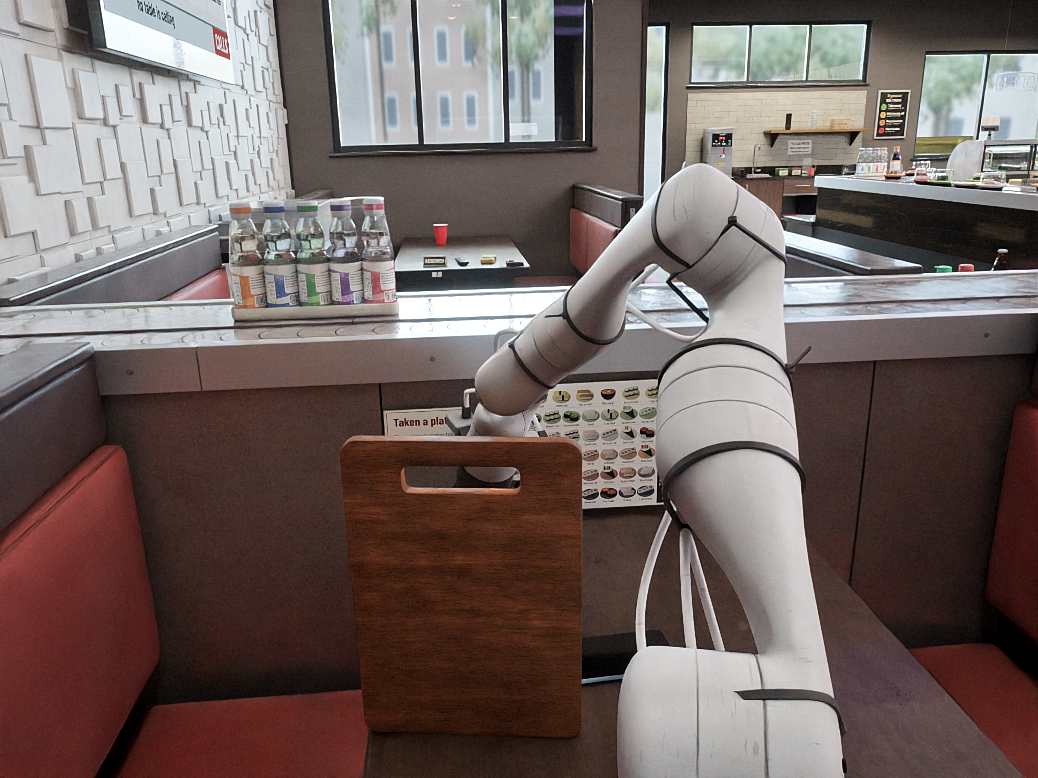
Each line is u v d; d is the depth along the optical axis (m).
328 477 1.285
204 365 1.202
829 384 1.317
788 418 0.511
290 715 1.291
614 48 5.165
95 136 2.295
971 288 1.510
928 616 1.468
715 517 0.474
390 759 0.809
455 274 4.012
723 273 0.653
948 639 1.487
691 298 1.473
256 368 1.211
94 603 1.060
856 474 1.370
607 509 1.346
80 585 1.023
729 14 9.323
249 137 4.125
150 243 2.395
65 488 1.050
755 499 0.458
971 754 0.799
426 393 1.259
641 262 0.675
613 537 1.253
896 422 1.348
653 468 1.316
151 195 2.729
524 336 0.850
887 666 0.935
